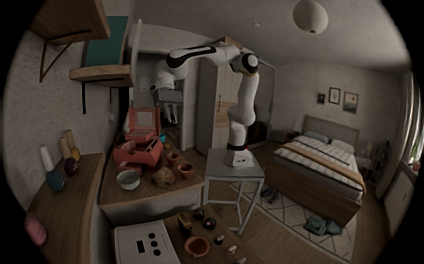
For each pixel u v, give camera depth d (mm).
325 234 629
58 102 138
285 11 935
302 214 1019
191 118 2555
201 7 1171
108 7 263
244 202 1341
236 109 721
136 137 526
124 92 1681
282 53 2384
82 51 209
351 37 676
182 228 302
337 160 1204
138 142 635
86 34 99
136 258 154
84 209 78
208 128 2290
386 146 750
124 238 196
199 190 506
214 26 1718
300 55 2149
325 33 982
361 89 1307
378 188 636
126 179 402
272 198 1357
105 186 347
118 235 197
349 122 1701
